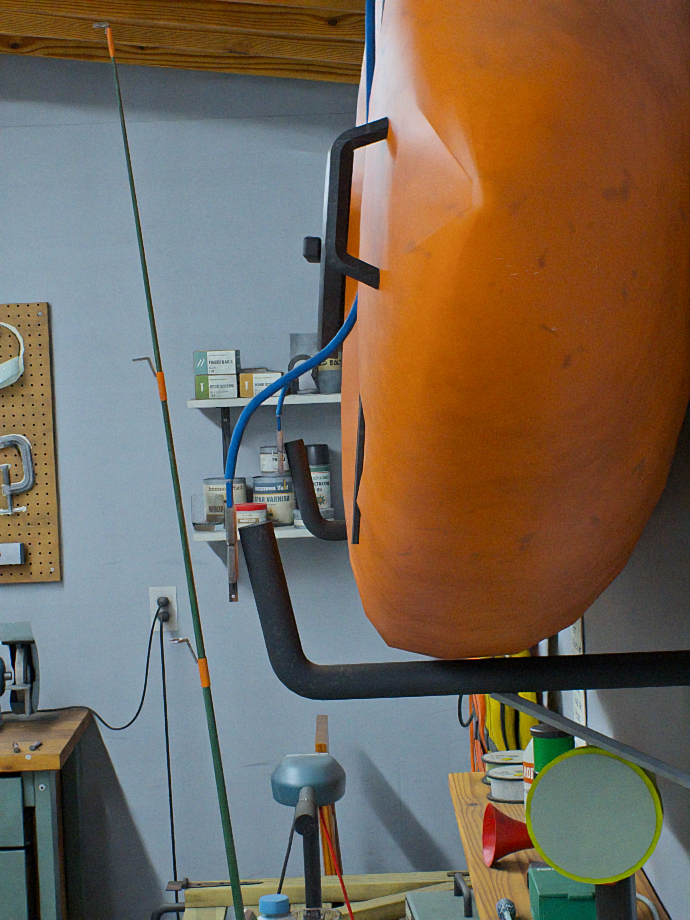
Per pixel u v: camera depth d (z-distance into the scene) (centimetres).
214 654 587.6
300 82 579.4
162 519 585.6
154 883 590.9
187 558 151.8
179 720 588.5
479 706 376.5
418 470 124.0
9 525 582.9
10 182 580.6
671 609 221.1
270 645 182.0
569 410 118.4
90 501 585.3
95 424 584.1
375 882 491.2
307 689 181.9
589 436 122.0
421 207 111.2
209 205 581.1
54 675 587.8
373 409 124.9
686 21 134.7
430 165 110.5
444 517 129.6
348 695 182.2
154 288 582.2
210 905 490.5
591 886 223.8
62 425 584.1
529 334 112.2
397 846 590.5
